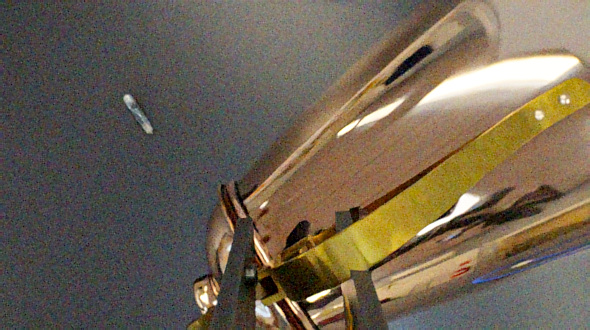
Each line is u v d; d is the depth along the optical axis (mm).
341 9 278
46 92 278
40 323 268
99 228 271
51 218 272
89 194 273
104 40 280
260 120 274
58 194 273
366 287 89
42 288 269
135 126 275
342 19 277
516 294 262
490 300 262
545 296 261
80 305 268
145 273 268
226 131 274
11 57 281
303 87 274
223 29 279
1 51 281
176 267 268
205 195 271
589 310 260
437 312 262
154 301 267
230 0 280
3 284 270
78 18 282
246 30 278
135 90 277
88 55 280
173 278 268
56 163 275
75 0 282
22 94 279
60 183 274
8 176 275
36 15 282
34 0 283
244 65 276
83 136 276
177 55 278
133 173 273
